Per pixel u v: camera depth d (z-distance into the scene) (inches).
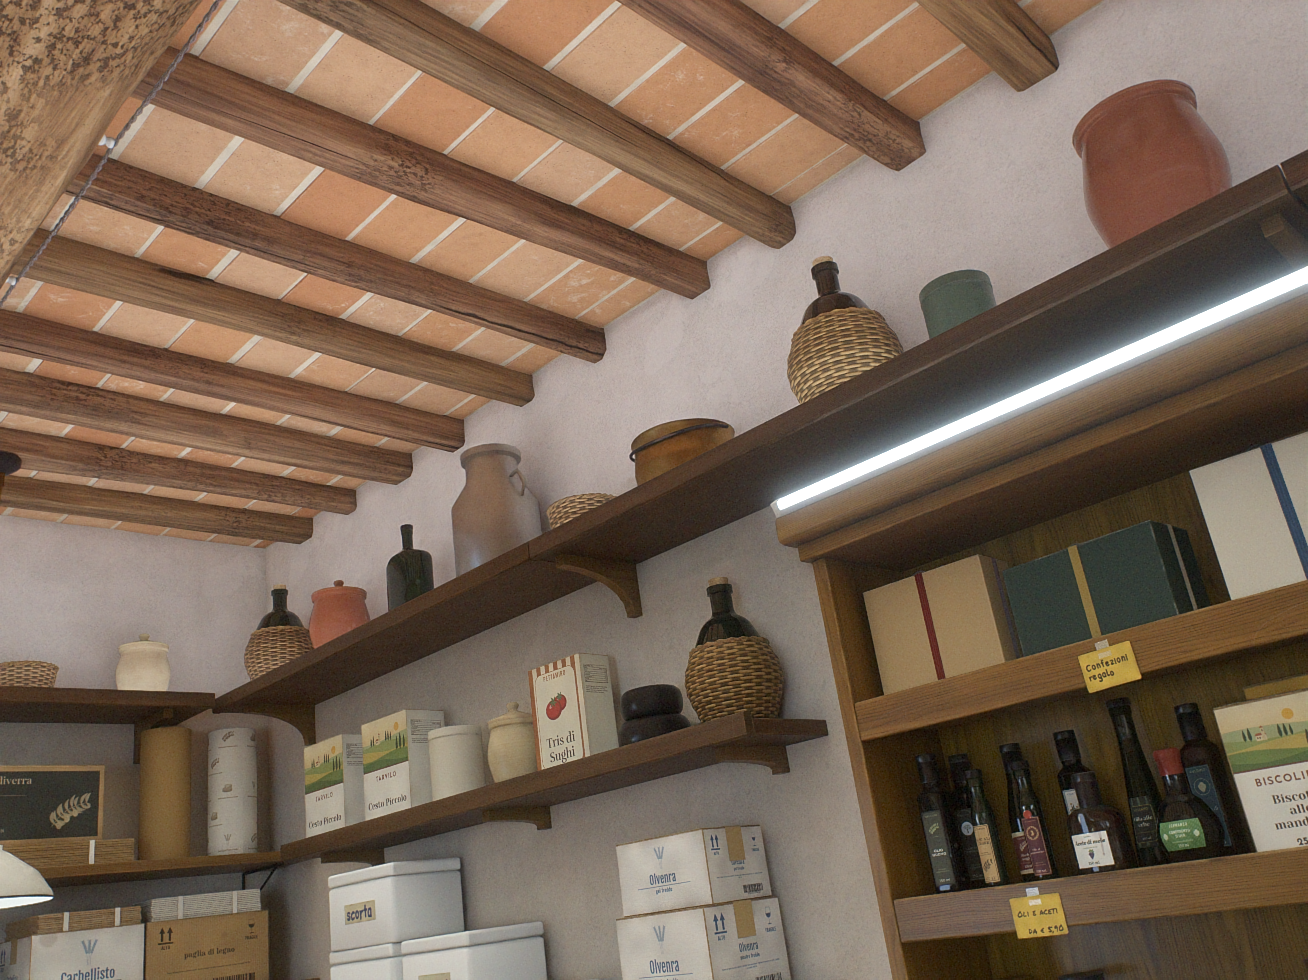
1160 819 58.52
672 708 89.14
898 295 85.45
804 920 82.62
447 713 118.54
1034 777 71.40
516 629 112.42
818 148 87.78
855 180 90.26
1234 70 69.88
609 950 96.27
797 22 74.89
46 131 55.20
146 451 121.56
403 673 125.71
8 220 61.23
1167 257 61.00
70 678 131.54
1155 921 64.91
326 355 107.55
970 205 82.12
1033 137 79.28
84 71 52.05
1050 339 68.95
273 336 97.87
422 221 89.78
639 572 101.00
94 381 106.27
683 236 96.84
